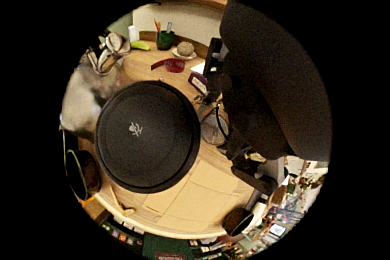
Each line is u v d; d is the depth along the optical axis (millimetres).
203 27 128
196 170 163
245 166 70
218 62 60
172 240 368
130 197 95
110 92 62
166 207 117
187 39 193
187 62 232
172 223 104
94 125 52
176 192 136
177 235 90
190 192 146
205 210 143
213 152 188
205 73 79
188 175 154
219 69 76
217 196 163
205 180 164
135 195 102
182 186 144
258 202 186
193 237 99
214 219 140
